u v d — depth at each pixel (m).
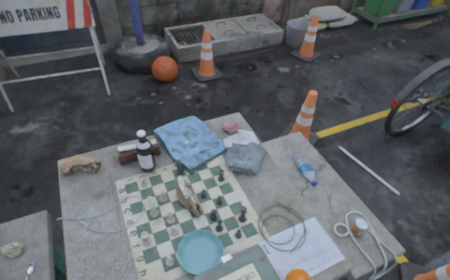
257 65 3.087
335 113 2.579
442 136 2.422
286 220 1.013
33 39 2.852
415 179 2.088
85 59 3.040
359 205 1.409
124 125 2.363
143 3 3.000
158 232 0.963
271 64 3.113
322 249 0.943
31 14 2.123
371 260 1.202
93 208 1.015
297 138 1.718
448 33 3.849
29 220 1.285
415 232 1.793
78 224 0.971
